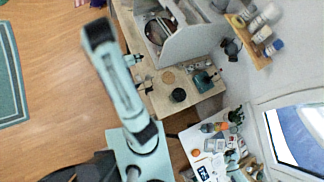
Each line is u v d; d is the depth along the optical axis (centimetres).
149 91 99.2
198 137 106.7
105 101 175.7
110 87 41.5
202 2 73.4
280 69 57.3
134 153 67.0
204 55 115.6
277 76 61.0
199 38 81.1
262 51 59.1
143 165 70.7
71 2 209.1
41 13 191.5
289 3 43.9
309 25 41.6
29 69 162.4
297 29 44.3
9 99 146.5
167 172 71.6
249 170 84.8
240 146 106.8
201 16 88.1
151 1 103.0
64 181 85.6
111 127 168.8
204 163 101.9
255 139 89.6
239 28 60.0
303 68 46.5
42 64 168.8
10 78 153.7
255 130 89.1
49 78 166.5
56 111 158.0
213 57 117.7
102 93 177.5
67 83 171.2
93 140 160.1
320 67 42.6
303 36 43.5
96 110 170.6
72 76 175.1
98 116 169.2
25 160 132.3
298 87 50.7
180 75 106.8
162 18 114.3
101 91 177.9
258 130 89.6
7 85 150.7
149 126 54.6
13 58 161.9
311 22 41.1
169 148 174.2
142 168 70.1
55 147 144.3
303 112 48.1
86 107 169.0
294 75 50.5
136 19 112.9
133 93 45.7
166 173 71.4
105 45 35.4
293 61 49.1
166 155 74.2
